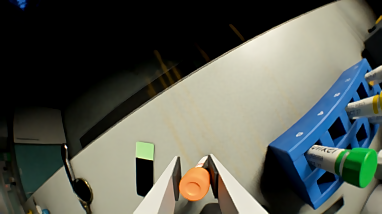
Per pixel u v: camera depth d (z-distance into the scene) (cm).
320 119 8.3
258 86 14.7
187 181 7.0
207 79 16.1
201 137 15.2
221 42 112.5
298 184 8.9
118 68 133.7
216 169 7.2
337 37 12.5
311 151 7.9
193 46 117.7
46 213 19.6
